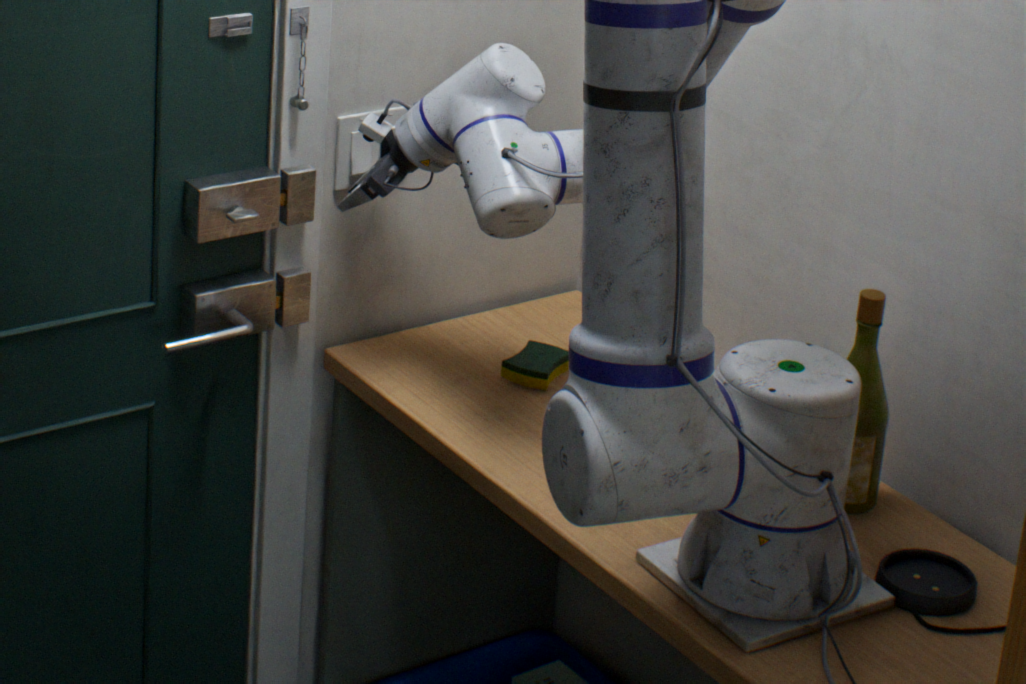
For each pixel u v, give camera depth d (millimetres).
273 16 2871
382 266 3103
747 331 3009
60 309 2827
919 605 2505
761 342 2511
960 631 2473
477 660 3363
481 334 3133
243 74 2871
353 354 3048
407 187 3083
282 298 2973
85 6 2709
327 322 3079
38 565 2934
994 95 2576
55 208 2775
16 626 2945
